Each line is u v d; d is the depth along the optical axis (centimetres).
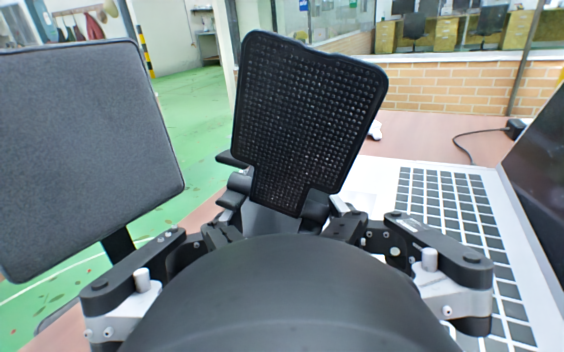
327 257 5.3
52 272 136.6
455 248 10.2
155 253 11.8
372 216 33.5
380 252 14.0
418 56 227.1
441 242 10.7
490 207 33.0
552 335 20.2
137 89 69.7
